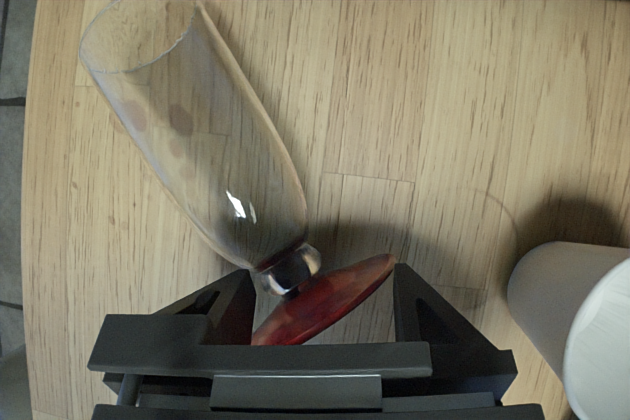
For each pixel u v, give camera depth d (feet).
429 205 0.648
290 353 0.318
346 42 0.622
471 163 0.635
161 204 0.673
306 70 0.632
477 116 0.625
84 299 0.705
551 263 0.545
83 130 0.665
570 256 0.519
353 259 0.666
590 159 0.621
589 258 0.476
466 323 0.409
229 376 0.317
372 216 0.656
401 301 0.440
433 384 0.379
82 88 0.655
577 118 0.614
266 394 0.304
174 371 0.319
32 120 0.668
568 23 0.594
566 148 0.622
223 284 0.460
